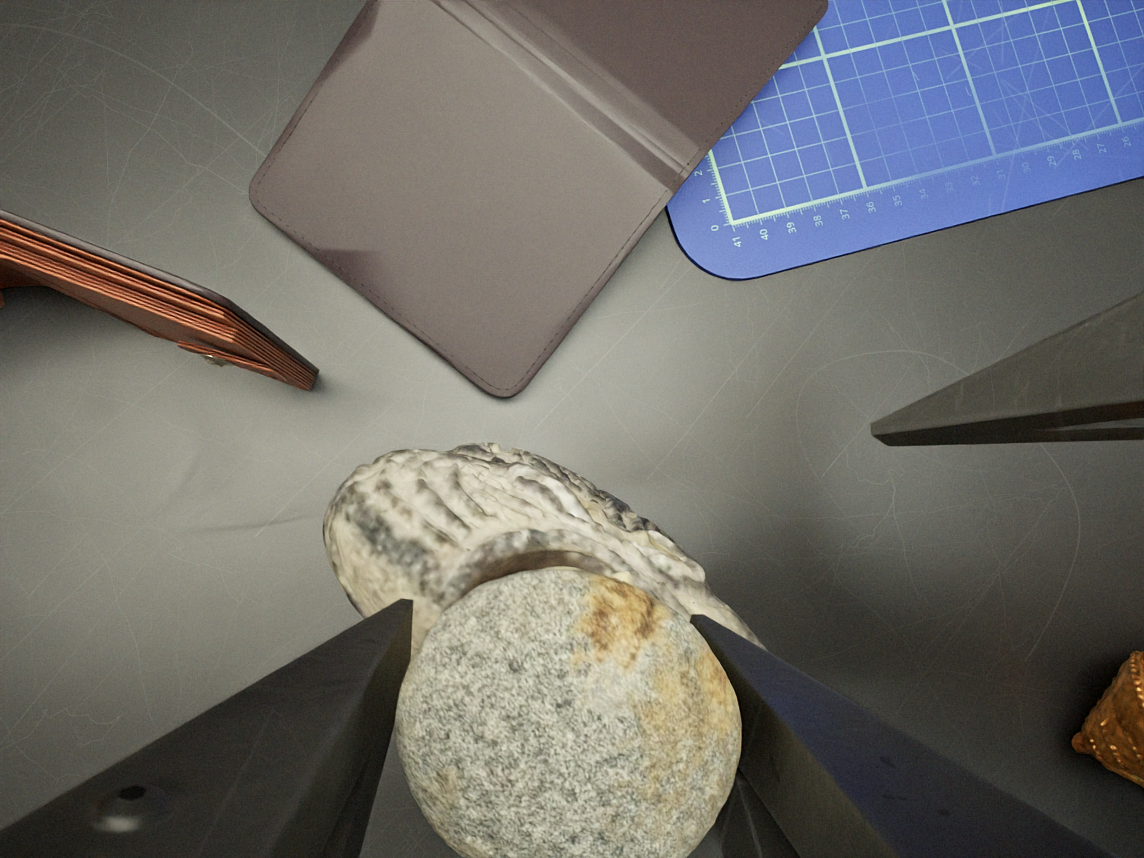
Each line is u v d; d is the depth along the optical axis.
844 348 0.307
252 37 0.300
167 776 0.063
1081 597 0.305
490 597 0.081
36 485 0.277
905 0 0.321
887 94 0.316
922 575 0.301
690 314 0.303
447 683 0.079
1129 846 0.297
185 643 0.276
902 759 0.075
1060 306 0.317
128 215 0.289
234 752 0.067
